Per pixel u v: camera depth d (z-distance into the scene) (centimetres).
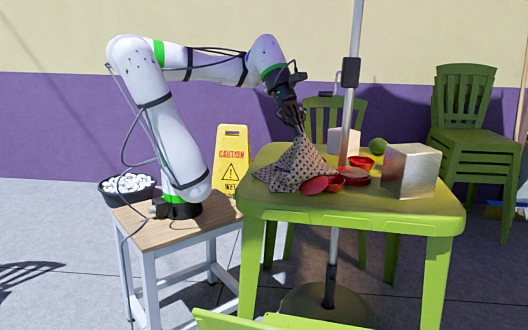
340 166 126.1
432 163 102.2
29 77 266.7
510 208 206.2
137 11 244.6
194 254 196.9
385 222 94.7
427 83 245.3
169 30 247.2
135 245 113.1
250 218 105.8
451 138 206.4
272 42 113.0
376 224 95.2
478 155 201.0
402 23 233.9
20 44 258.8
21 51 260.5
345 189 110.5
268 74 111.4
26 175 295.4
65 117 275.2
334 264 140.0
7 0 249.1
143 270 110.1
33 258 189.6
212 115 265.2
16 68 265.2
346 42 240.6
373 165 133.6
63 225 224.0
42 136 282.2
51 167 291.0
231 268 185.5
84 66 260.5
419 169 101.6
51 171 292.2
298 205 98.6
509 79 240.3
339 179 111.7
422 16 231.6
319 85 251.6
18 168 293.8
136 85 90.7
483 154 200.7
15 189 275.6
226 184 240.6
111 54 95.7
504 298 168.5
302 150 108.1
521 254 205.2
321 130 213.7
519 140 247.9
